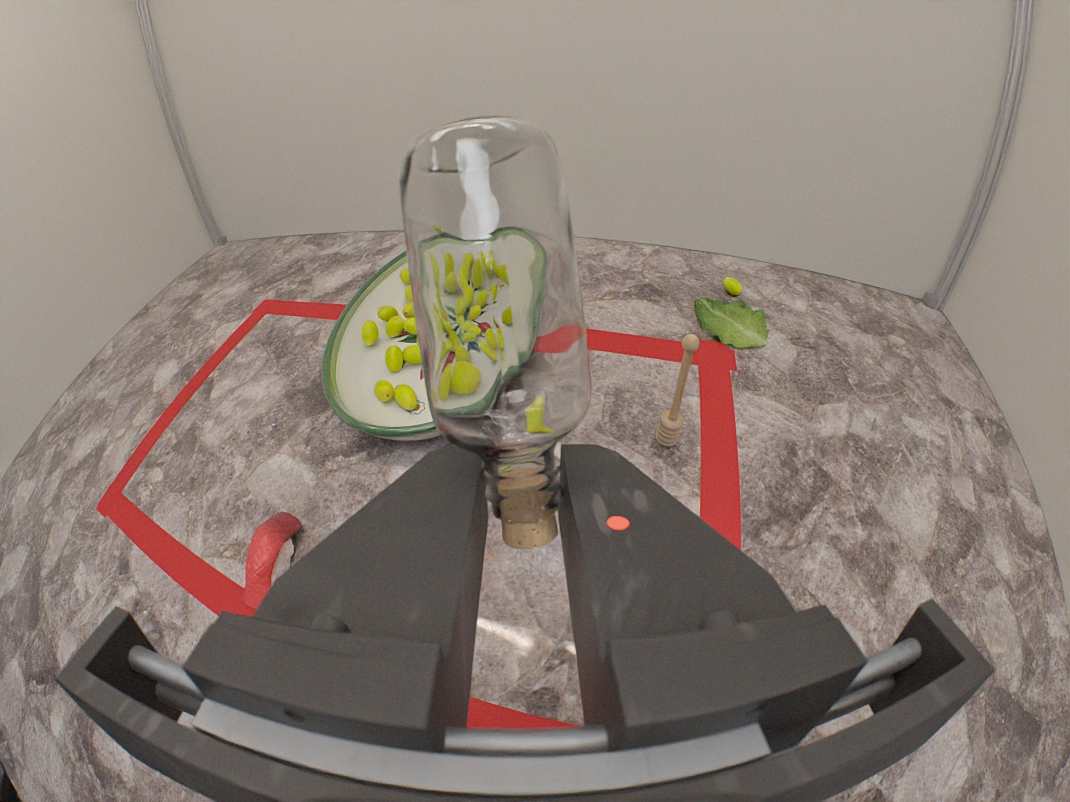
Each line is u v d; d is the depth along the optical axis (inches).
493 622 9.81
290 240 28.80
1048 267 8.47
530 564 10.93
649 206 21.48
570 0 14.39
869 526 10.21
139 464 13.81
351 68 18.88
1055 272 8.03
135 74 17.10
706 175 19.19
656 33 14.63
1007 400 11.71
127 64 15.93
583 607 2.66
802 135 15.77
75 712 5.57
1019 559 7.40
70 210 16.33
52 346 17.14
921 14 8.28
